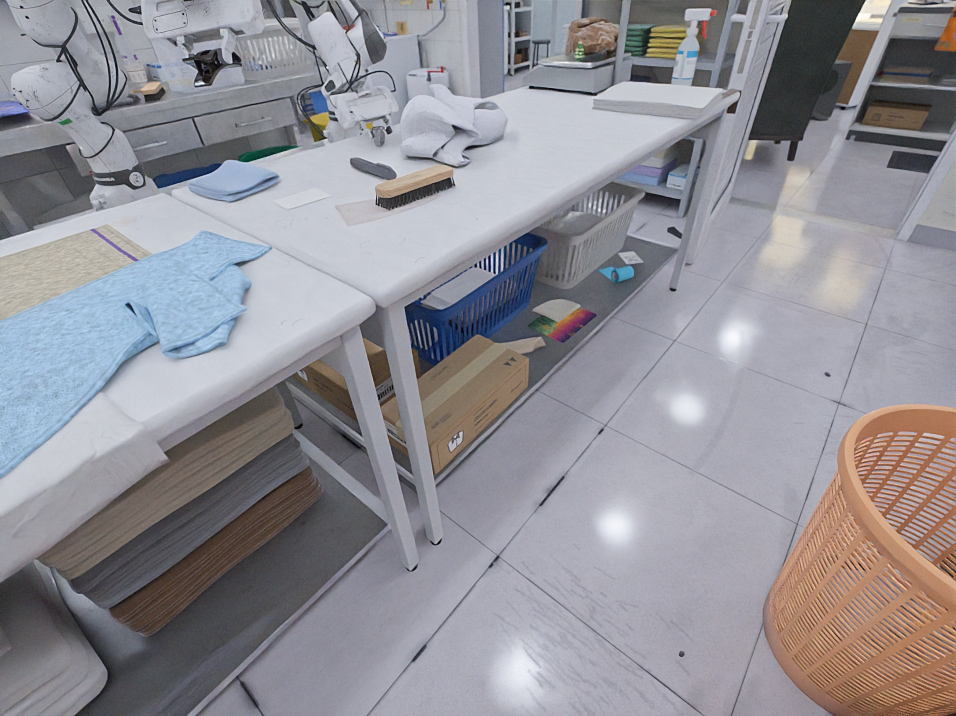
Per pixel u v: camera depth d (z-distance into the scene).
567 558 1.245
